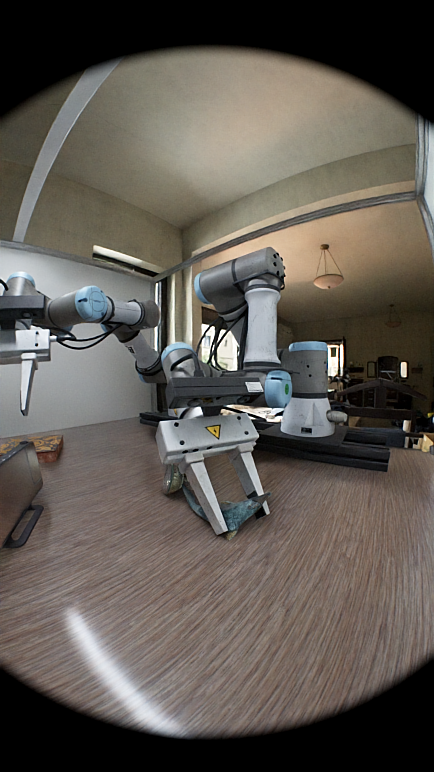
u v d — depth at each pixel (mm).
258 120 872
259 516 242
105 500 288
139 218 1800
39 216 1143
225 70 517
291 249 2604
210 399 254
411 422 841
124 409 906
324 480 338
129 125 867
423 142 169
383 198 369
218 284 391
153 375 730
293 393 484
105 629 104
